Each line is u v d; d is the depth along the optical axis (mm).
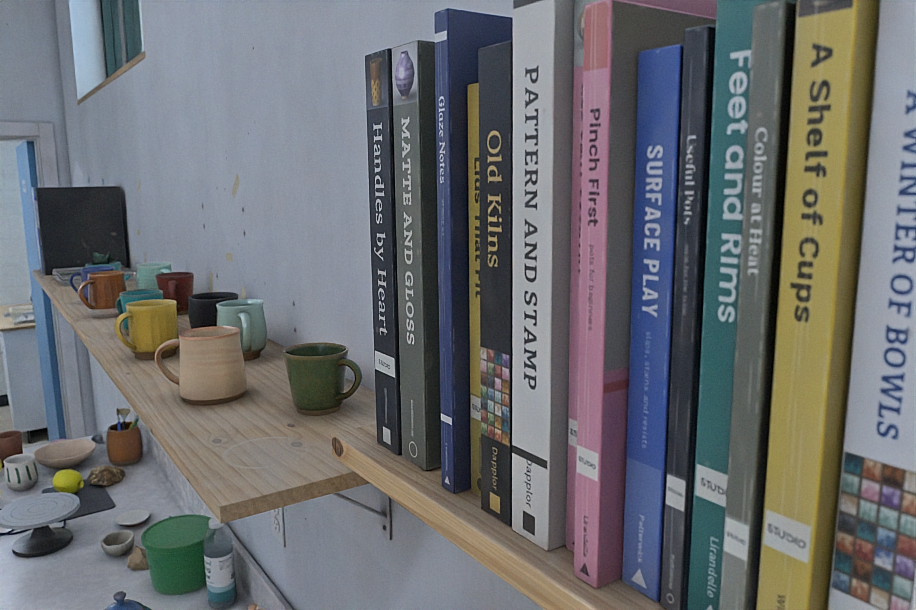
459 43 391
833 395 235
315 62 1100
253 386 1084
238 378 1016
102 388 3576
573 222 338
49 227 2393
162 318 1244
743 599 263
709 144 275
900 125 214
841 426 241
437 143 406
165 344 1012
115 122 2524
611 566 334
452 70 391
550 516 362
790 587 250
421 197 436
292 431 889
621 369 319
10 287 5880
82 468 2440
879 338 226
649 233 300
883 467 229
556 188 334
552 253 338
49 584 1732
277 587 1546
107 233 2498
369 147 479
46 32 3579
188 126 1735
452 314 414
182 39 1701
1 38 3474
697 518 296
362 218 1025
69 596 1681
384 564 1090
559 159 332
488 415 396
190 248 1841
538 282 347
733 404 258
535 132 337
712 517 290
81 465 2466
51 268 2413
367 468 494
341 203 1077
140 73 2113
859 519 237
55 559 1848
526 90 339
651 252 301
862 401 232
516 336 366
